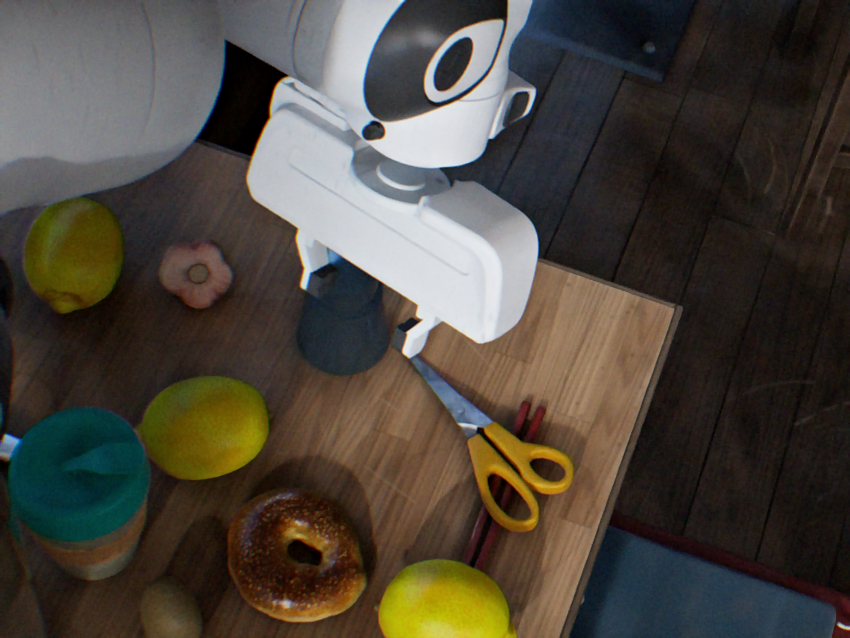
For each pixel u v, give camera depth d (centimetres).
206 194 131.7
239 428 113.4
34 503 100.5
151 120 59.3
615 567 146.1
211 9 62.6
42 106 53.5
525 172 231.7
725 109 248.7
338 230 99.5
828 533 208.7
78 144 56.0
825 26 265.4
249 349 124.2
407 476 121.3
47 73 53.4
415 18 80.1
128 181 62.3
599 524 123.1
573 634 141.2
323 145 97.7
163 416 112.0
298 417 121.8
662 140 241.8
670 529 203.4
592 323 133.8
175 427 111.7
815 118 252.3
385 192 96.2
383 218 98.2
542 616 117.3
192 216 130.1
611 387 130.5
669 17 256.1
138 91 57.9
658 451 209.7
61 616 108.0
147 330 122.9
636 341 133.8
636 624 143.3
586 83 244.8
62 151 55.4
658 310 136.2
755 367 221.4
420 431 123.8
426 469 122.0
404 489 120.6
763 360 222.4
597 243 227.3
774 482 211.3
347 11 79.6
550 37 247.8
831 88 257.2
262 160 100.1
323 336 126.6
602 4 254.1
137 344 122.0
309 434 121.2
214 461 112.9
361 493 119.5
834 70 259.8
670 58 250.7
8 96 52.0
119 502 101.7
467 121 93.0
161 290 125.3
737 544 204.5
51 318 121.3
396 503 119.7
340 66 80.5
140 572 111.4
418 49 80.6
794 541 206.8
